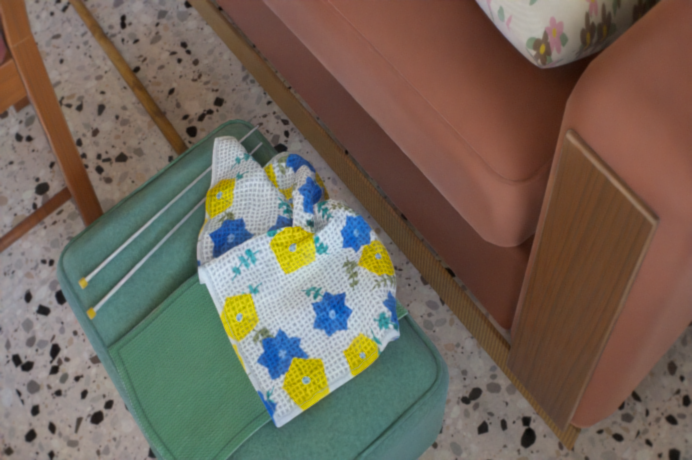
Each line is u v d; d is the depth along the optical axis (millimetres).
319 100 1240
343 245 936
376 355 876
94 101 1506
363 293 892
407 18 956
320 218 945
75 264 969
